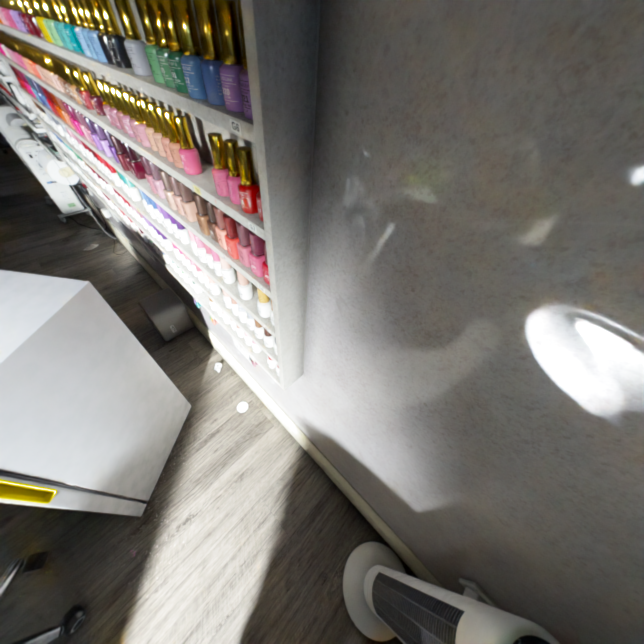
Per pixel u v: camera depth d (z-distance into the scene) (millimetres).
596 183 164
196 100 304
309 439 1101
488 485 401
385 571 780
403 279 311
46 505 613
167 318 1417
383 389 473
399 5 186
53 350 583
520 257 214
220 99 290
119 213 1159
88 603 847
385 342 398
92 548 933
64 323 600
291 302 462
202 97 307
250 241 408
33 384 550
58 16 495
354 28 213
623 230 166
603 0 131
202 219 495
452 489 484
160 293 1469
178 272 921
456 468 439
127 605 850
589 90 148
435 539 677
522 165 184
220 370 1442
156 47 333
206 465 1132
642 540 268
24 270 1847
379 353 424
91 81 589
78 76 614
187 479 1093
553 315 219
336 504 1075
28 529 953
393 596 623
